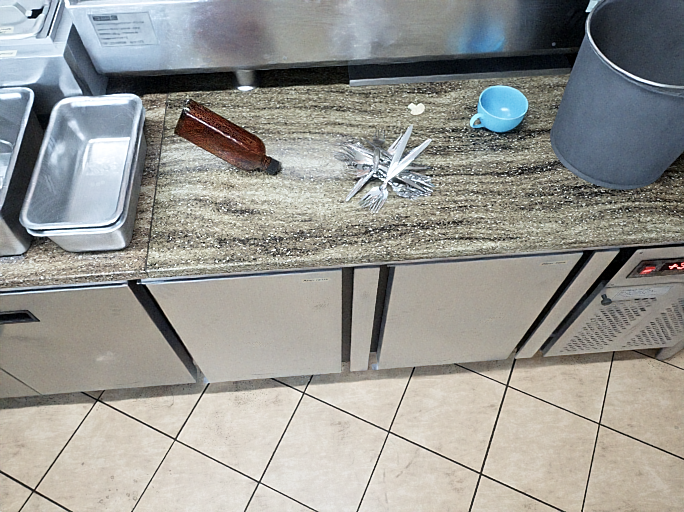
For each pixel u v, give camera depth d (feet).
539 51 3.913
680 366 5.993
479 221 3.498
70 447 5.530
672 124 3.061
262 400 5.788
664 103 2.945
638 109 3.041
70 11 3.299
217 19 3.425
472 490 5.318
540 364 6.004
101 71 3.685
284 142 3.863
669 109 2.970
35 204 3.126
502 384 5.886
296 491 5.311
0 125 3.618
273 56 3.695
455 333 4.765
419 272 3.764
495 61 4.238
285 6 3.387
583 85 3.265
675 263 3.942
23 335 4.096
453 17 3.552
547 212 3.537
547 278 4.003
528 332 5.175
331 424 5.655
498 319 4.579
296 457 5.480
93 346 4.371
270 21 3.468
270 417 5.693
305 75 4.240
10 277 3.275
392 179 3.683
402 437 5.593
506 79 4.217
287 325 4.333
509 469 5.421
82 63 3.579
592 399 5.797
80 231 3.057
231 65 3.730
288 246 3.395
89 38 3.465
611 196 3.607
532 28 3.675
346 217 3.514
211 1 3.319
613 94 3.079
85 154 3.698
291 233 3.447
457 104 4.070
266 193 3.618
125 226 3.241
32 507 5.233
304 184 3.659
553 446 5.539
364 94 4.126
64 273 3.290
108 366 4.757
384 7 3.449
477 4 3.485
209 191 3.627
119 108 3.590
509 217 3.515
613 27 3.514
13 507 5.234
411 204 3.571
